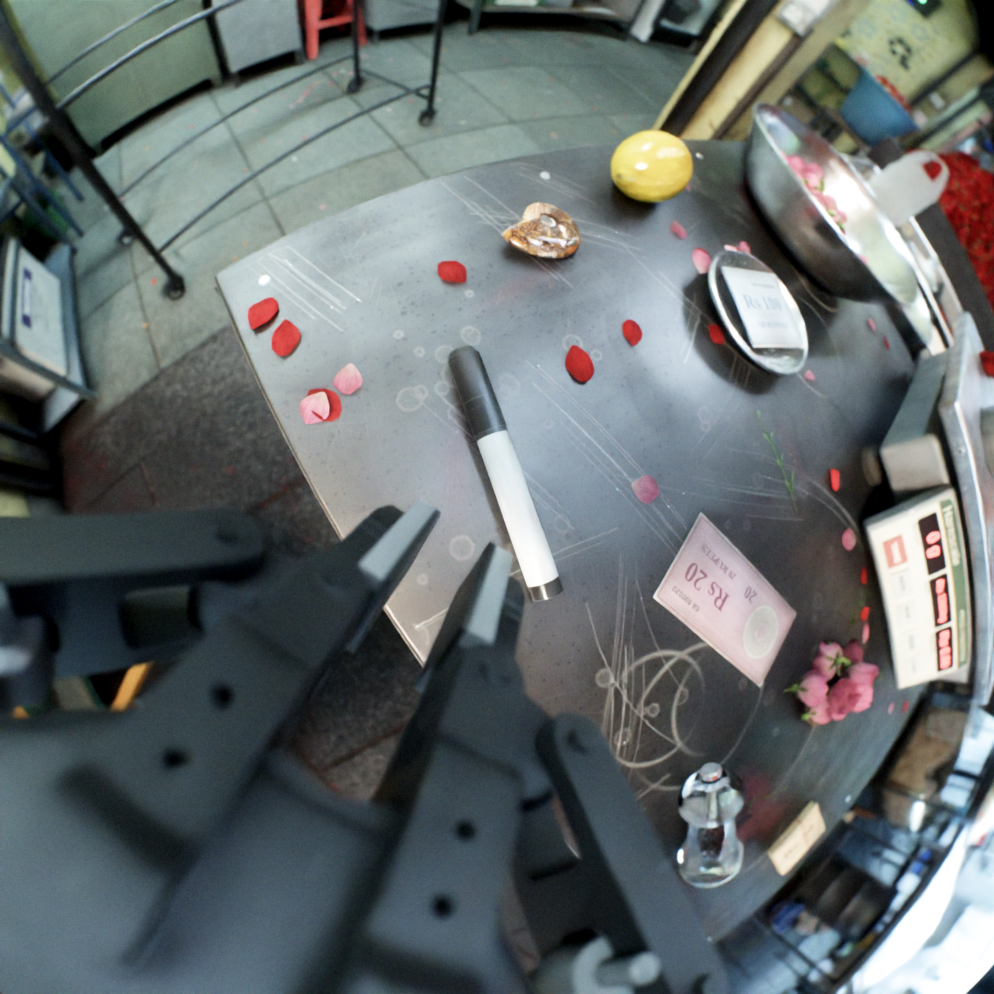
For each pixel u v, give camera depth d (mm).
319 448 197
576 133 1347
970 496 158
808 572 245
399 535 83
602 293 237
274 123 1115
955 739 985
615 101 1455
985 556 151
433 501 204
